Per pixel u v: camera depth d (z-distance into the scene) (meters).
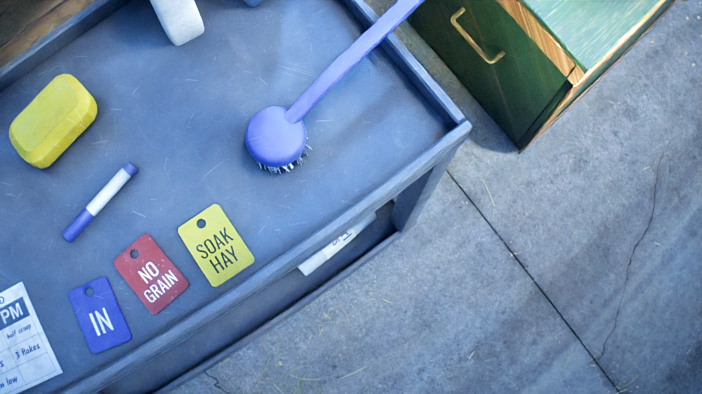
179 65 0.797
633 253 1.361
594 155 1.492
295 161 0.728
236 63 0.792
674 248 1.348
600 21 1.058
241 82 0.779
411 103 0.750
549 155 1.506
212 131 0.753
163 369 1.166
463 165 1.516
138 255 0.688
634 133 1.507
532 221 1.434
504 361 1.283
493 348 1.301
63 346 0.638
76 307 0.658
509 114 1.427
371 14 0.769
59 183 0.734
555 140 1.522
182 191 0.721
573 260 1.376
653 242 1.365
